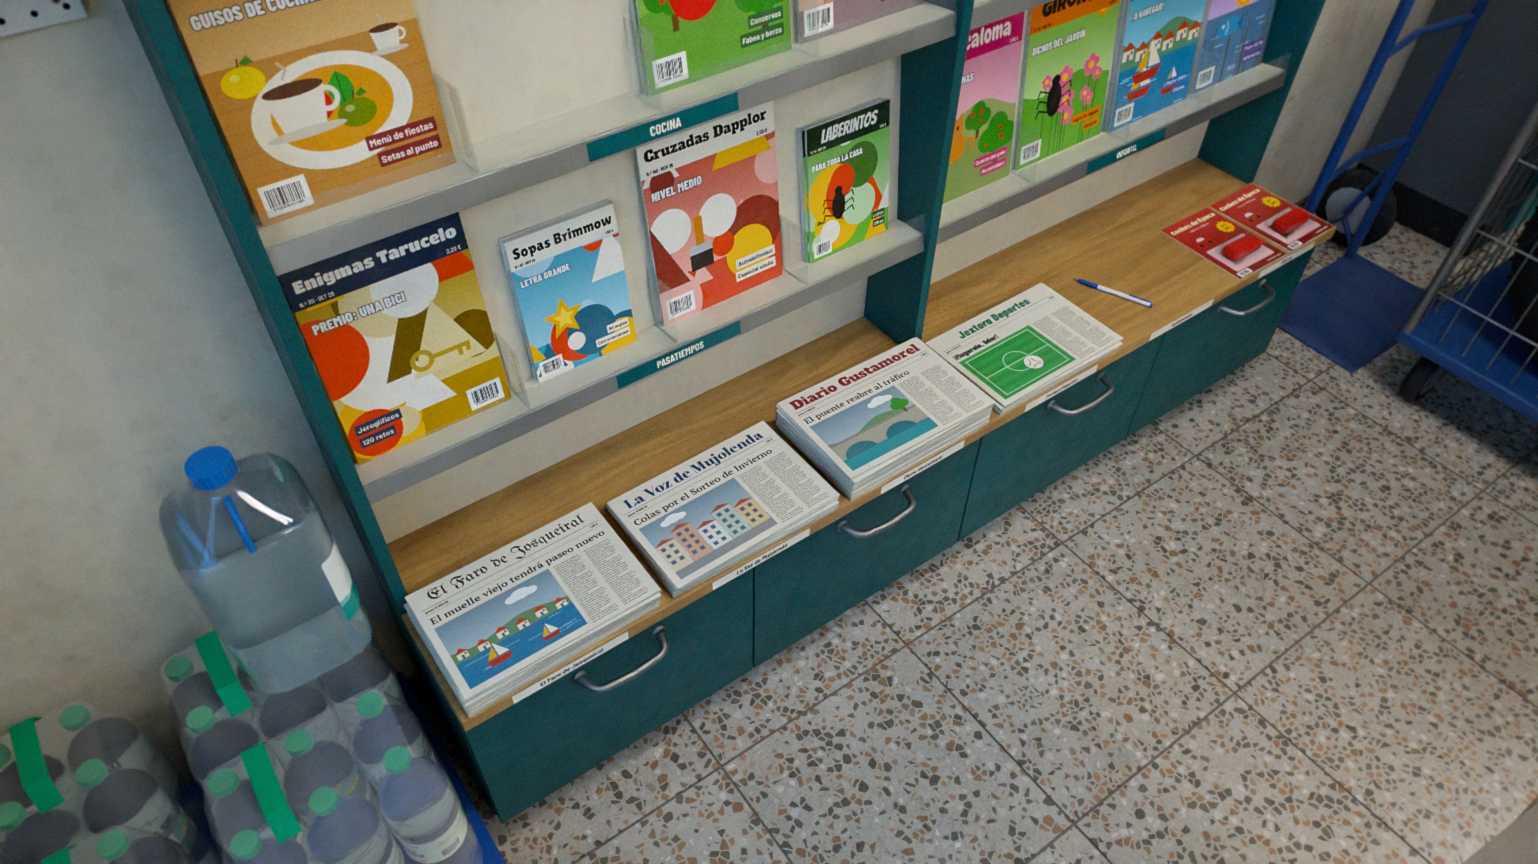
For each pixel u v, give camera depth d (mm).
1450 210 2643
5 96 912
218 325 1157
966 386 1643
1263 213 2058
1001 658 1843
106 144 982
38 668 1290
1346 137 2161
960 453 1703
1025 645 1862
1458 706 1780
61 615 1264
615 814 1645
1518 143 1856
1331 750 1724
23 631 1246
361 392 1221
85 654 1319
